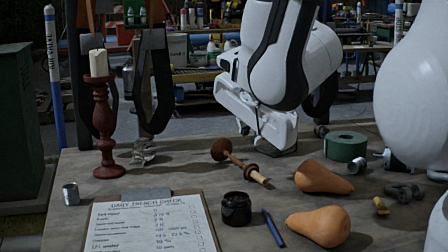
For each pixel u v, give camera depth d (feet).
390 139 1.049
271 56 2.063
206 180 3.217
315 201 2.850
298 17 1.909
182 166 3.481
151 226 2.554
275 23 1.991
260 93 2.164
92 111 3.539
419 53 0.963
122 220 2.622
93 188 3.096
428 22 1.021
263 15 2.306
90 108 3.528
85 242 2.376
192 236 2.445
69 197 2.805
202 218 2.644
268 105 2.185
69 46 3.594
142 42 3.657
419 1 47.775
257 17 2.328
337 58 2.323
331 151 3.518
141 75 3.654
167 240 2.405
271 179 3.209
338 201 2.836
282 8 1.938
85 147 3.855
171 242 2.385
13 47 7.609
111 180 3.232
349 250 2.279
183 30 17.211
